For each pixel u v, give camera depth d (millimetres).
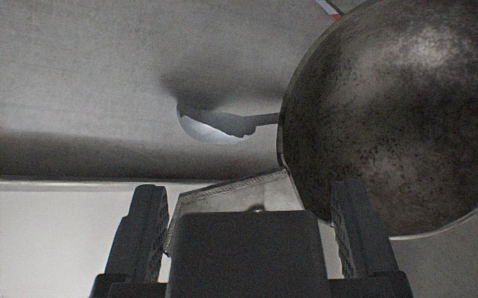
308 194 212
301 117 220
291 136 212
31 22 251
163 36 298
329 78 226
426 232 217
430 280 548
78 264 334
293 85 196
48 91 273
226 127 344
